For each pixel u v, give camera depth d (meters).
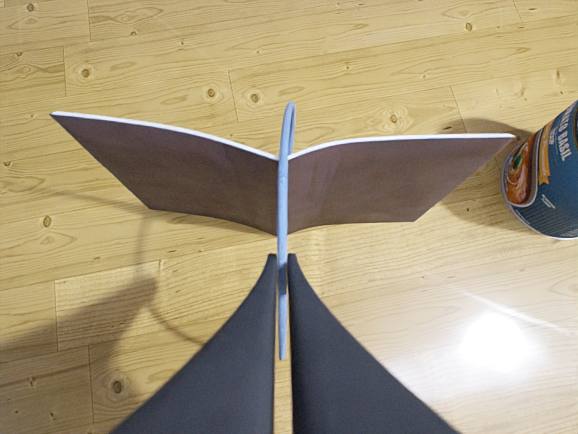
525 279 0.306
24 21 0.359
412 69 0.354
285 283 0.160
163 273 0.301
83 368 0.282
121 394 0.278
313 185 0.219
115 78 0.345
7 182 0.318
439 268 0.306
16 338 0.287
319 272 0.304
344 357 0.091
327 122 0.338
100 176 0.321
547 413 0.280
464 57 0.358
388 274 0.304
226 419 0.072
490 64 0.357
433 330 0.294
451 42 0.362
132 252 0.305
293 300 0.121
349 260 0.307
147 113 0.337
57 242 0.306
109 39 0.356
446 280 0.304
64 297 0.295
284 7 0.369
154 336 0.289
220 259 0.305
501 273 0.306
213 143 0.178
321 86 0.347
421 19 0.368
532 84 0.352
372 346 0.290
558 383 0.286
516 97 0.348
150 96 0.341
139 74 0.347
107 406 0.276
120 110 0.337
